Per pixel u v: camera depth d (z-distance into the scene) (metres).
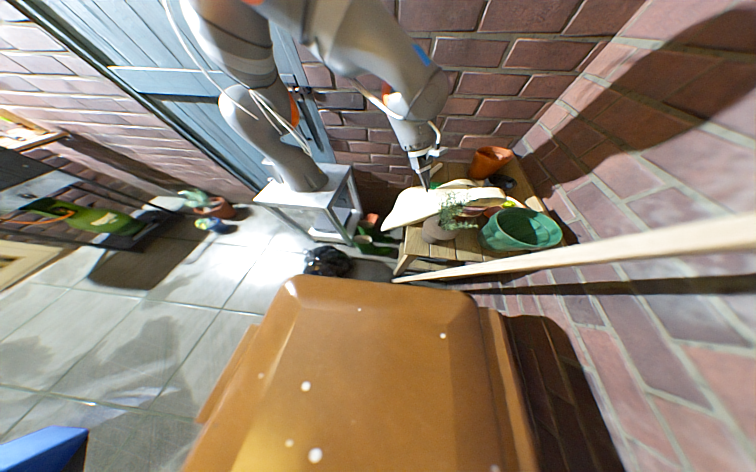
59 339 0.971
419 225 0.571
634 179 0.328
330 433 0.230
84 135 0.972
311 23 0.240
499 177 0.635
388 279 1.215
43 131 0.907
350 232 1.303
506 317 0.588
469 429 0.236
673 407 0.243
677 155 0.280
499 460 0.224
